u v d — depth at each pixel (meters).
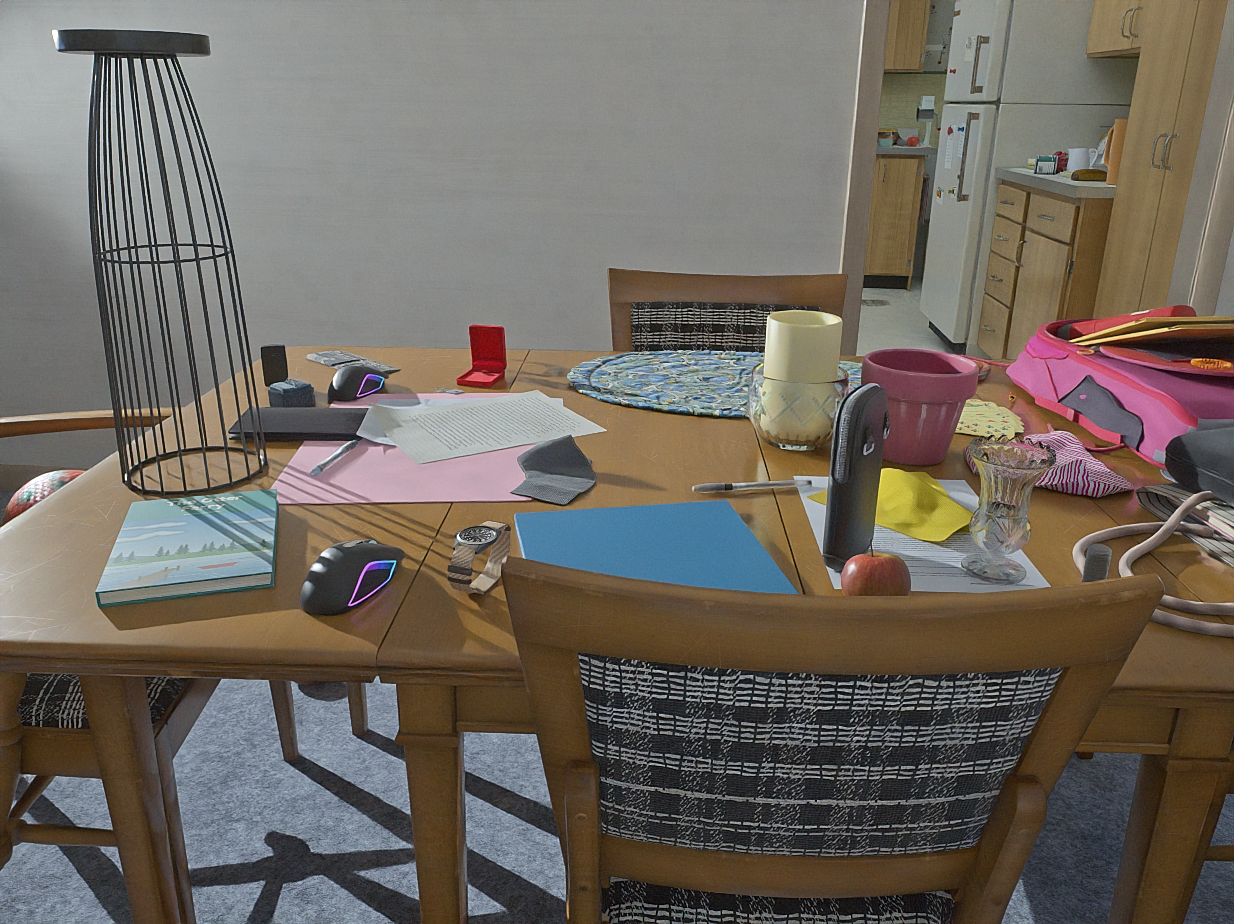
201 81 2.617
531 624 0.731
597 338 2.773
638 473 1.212
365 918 1.493
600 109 2.563
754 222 2.630
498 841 1.651
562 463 1.214
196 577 0.903
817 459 1.267
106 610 0.876
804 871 0.859
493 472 1.205
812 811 0.809
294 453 1.266
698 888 0.887
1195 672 0.801
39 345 2.913
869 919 0.938
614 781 0.822
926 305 5.176
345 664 0.814
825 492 1.156
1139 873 0.923
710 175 2.598
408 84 2.579
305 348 1.793
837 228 2.619
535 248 2.700
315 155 2.660
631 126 2.571
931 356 1.301
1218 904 1.540
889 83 6.658
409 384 1.576
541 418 1.407
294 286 2.790
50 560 0.969
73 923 1.477
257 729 1.935
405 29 2.533
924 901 0.952
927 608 0.684
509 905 1.521
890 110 6.715
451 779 0.906
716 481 1.190
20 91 2.664
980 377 1.632
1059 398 1.436
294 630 0.847
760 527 1.063
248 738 1.907
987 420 1.416
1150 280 3.087
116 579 0.897
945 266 4.817
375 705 2.016
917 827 0.827
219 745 1.886
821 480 1.196
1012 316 4.156
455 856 0.939
